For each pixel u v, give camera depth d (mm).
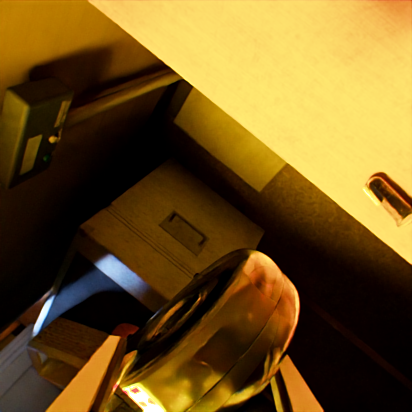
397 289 1349
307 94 339
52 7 547
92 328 1165
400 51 293
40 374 1182
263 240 1491
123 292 1015
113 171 1399
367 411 1718
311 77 330
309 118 348
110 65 818
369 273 1365
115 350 113
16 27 516
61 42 622
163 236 1082
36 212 1043
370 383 1625
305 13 308
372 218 370
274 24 322
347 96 326
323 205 1310
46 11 543
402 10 280
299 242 1425
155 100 1239
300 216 1369
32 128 595
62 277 1102
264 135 375
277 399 101
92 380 97
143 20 369
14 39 528
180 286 993
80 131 922
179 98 1290
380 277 1354
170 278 994
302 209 1352
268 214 1422
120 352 112
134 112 1150
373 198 350
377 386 1617
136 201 1120
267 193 1380
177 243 1091
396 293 1358
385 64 302
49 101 585
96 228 980
